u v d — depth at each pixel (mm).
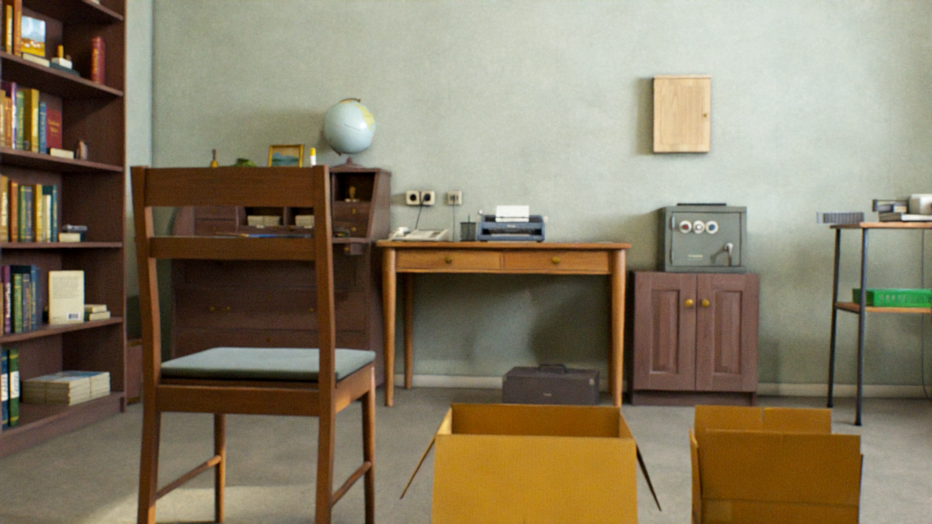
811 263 4240
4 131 2960
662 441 3259
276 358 2061
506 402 3805
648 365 3930
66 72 3461
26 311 3089
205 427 3442
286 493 2549
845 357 4230
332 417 1841
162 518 2303
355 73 4476
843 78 4204
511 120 4391
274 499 2488
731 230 3959
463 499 1742
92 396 3539
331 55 4488
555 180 4372
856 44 4194
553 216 4377
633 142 4325
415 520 2312
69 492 2527
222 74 4556
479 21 4398
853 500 1804
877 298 3604
